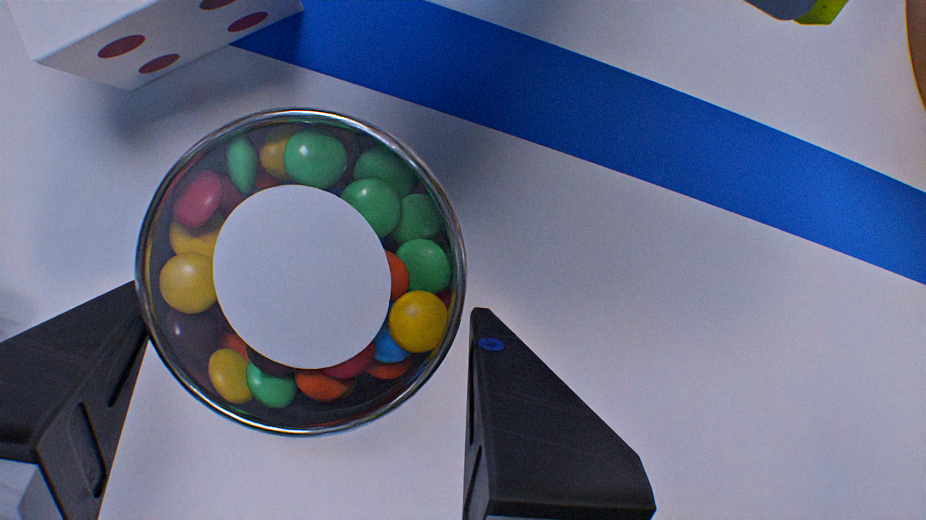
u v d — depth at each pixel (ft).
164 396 0.607
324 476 0.627
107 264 0.590
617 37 0.601
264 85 0.584
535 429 0.387
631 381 0.638
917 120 0.632
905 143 0.634
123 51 0.470
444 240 0.574
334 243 0.446
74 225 0.584
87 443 0.389
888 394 0.663
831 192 0.632
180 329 0.461
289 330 0.450
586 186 0.614
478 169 0.606
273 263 0.445
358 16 0.582
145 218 0.429
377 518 0.635
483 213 0.610
